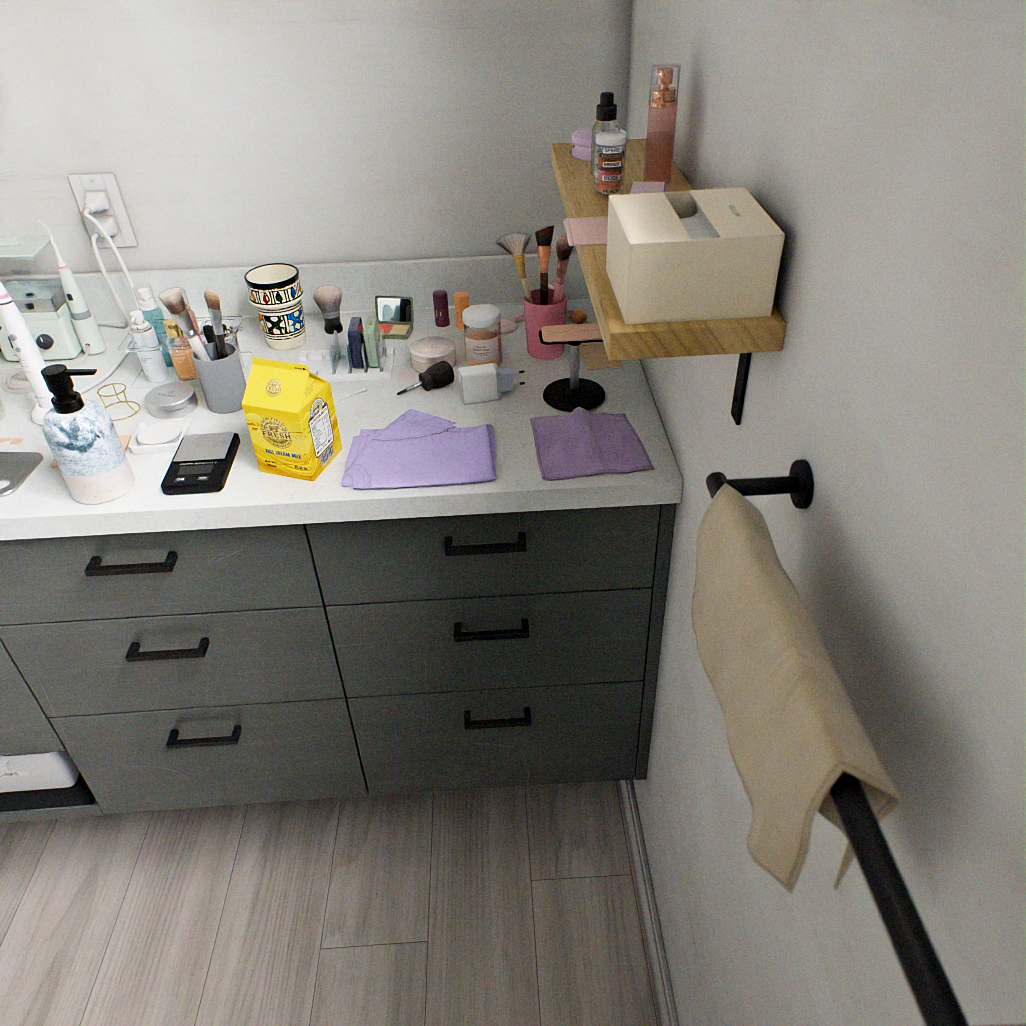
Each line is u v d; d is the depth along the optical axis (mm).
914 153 454
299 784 1425
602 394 1204
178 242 1402
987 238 392
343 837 1671
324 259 1430
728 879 936
